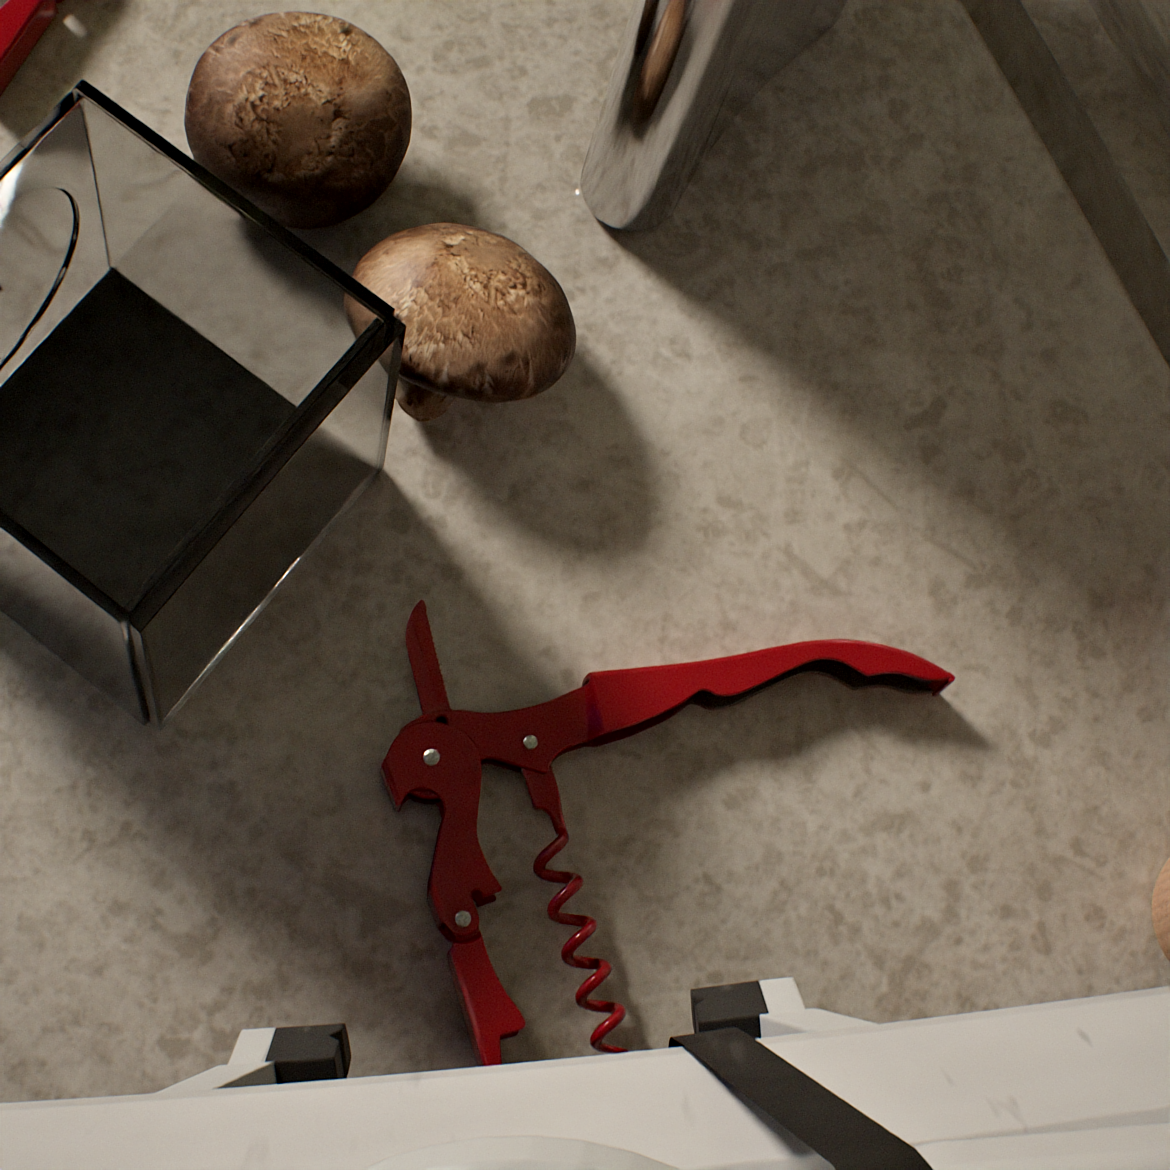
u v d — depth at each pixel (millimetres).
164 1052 413
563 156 484
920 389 480
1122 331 493
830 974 438
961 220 495
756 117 495
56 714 430
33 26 464
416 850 433
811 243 487
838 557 465
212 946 421
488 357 430
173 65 477
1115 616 471
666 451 467
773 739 451
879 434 475
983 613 466
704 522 463
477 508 456
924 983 440
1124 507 479
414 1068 419
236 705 436
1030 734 460
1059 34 523
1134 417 487
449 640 447
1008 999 441
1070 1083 218
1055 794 456
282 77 441
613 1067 237
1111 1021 234
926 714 458
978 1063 227
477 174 480
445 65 487
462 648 447
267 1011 418
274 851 428
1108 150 515
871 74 504
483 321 431
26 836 421
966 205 497
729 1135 215
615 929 434
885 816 449
